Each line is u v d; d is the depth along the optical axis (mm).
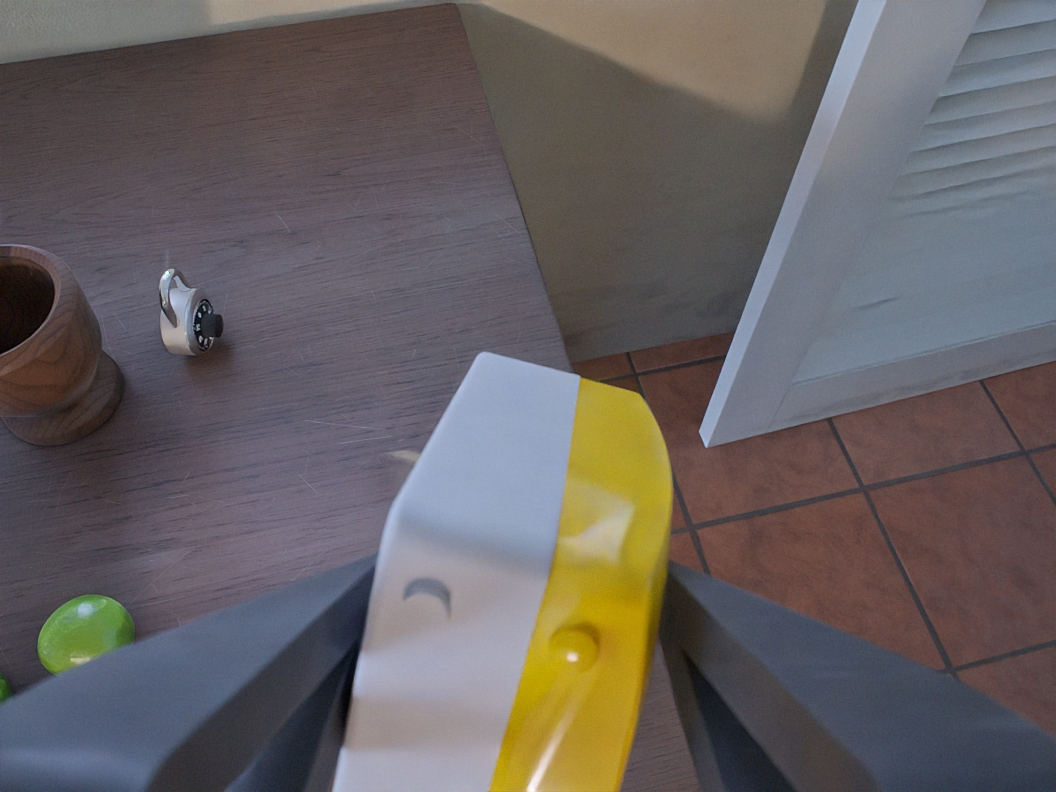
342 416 589
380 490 559
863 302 1153
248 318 633
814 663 92
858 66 773
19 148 727
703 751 115
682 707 125
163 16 808
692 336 1539
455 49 805
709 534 1345
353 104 761
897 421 1461
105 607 477
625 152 1108
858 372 1329
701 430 1419
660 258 1319
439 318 635
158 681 84
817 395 1360
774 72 1052
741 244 1338
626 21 938
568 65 970
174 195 699
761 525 1354
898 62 781
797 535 1346
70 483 559
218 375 605
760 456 1422
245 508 551
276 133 740
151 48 800
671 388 1490
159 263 660
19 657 498
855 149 869
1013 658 1246
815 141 872
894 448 1433
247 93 768
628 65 990
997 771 69
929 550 1335
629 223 1230
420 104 762
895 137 871
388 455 573
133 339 621
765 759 111
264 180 709
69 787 66
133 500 553
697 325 1511
